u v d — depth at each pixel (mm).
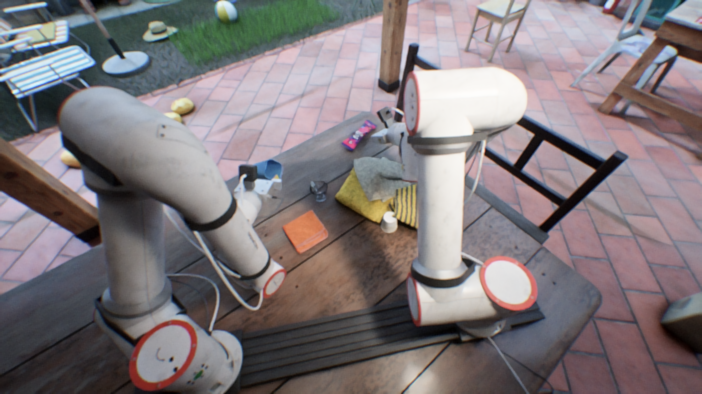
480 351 758
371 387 711
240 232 507
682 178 2132
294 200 1056
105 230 473
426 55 3226
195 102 2715
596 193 2050
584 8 3985
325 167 1154
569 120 2536
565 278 876
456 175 535
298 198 1061
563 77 2948
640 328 1513
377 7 4031
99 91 422
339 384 715
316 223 987
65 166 2225
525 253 926
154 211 494
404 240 955
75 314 817
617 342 1473
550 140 1168
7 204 2009
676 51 2405
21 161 1410
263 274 647
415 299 619
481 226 987
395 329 754
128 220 467
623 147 2331
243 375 699
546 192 1277
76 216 1690
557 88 2834
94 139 378
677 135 2415
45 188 1501
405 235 966
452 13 3901
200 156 399
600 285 1651
